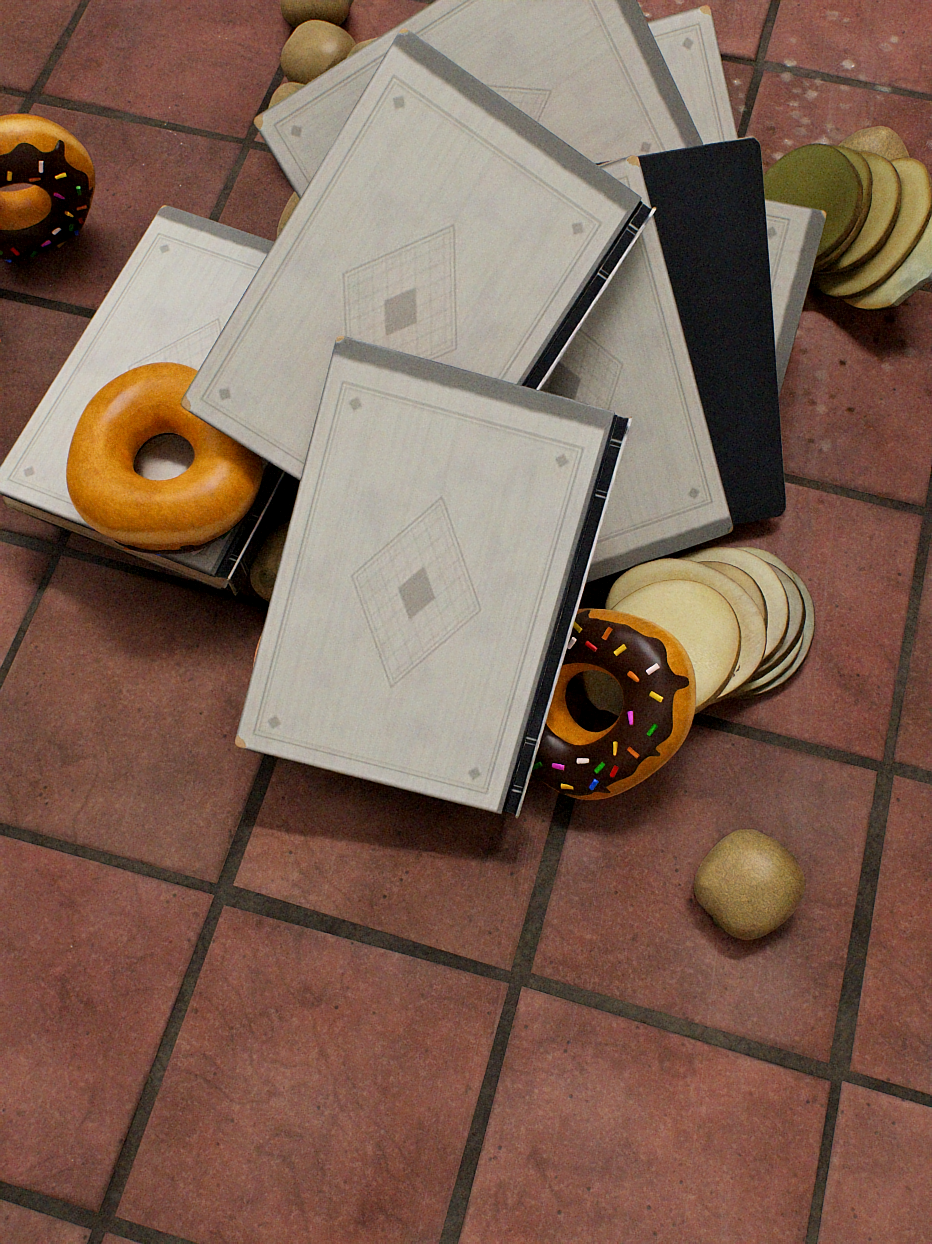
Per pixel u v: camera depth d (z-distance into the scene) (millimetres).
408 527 556
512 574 561
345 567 558
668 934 595
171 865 612
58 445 633
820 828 614
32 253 748
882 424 704
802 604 635
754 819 616
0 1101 570
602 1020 579
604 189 556
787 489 689
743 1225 544
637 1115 562
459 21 600
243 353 561
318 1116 566
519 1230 545
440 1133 562
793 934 594
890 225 689
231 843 617
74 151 694
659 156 595
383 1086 570
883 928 594
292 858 613
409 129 544
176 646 658
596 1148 557
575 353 601
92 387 645
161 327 659
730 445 648
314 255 553
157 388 602
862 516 681
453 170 549
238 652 656
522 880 607
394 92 540
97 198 781
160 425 610
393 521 556
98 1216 552
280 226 732
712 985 585
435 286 560
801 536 677
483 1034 578
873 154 710
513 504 556
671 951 592
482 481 554
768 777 625
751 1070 569
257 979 591
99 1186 555
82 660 656
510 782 578
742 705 640
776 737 634
